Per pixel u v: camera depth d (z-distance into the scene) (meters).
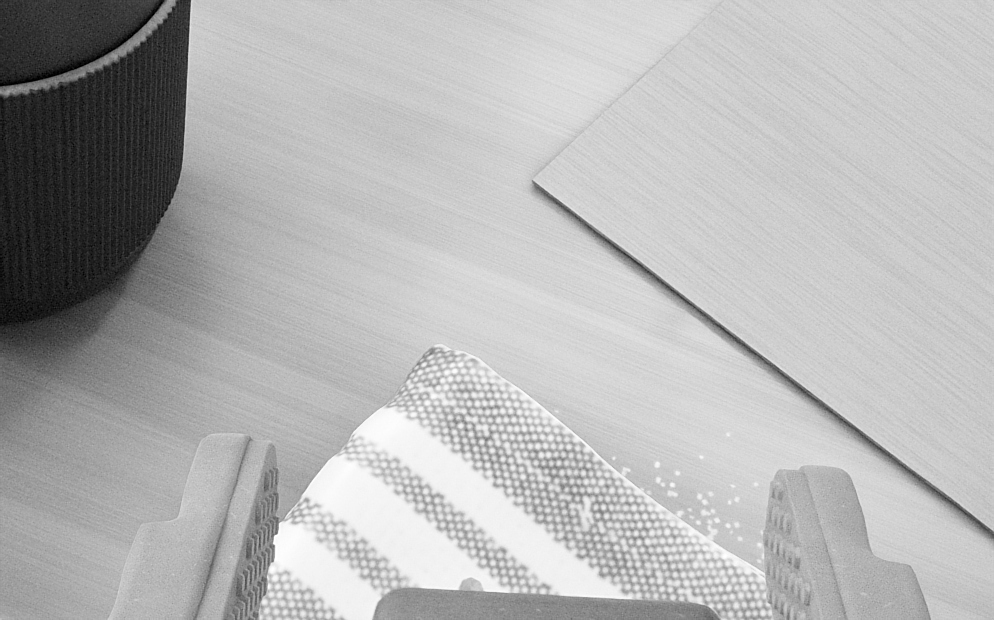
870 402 0.404
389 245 0.402
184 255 0.388
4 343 0.367
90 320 0.374
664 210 0.422
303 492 0.362
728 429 0.394
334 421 0.373
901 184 0.444
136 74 0.320
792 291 0.417
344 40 0.433
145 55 0.318
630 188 0.423
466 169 0.419
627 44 0.453
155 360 0.372
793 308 0.414
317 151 0.412
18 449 0.354
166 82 0.336
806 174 0.439
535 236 0.412
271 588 0.327
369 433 0.347
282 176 0.406
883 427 0.400
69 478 0.353
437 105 0.428
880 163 0.447
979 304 0.428
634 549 0.351
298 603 0.327
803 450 0.395
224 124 0.411
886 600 0.213
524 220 0.414
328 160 0.411
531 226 0.413
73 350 0.369
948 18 0.482
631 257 0.413
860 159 0.446
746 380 0.402
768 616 0.347
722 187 0.430
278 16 0.433
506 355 0.392
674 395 0.396
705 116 0.443
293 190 0.404
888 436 0.399
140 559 0.214
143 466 0.358
